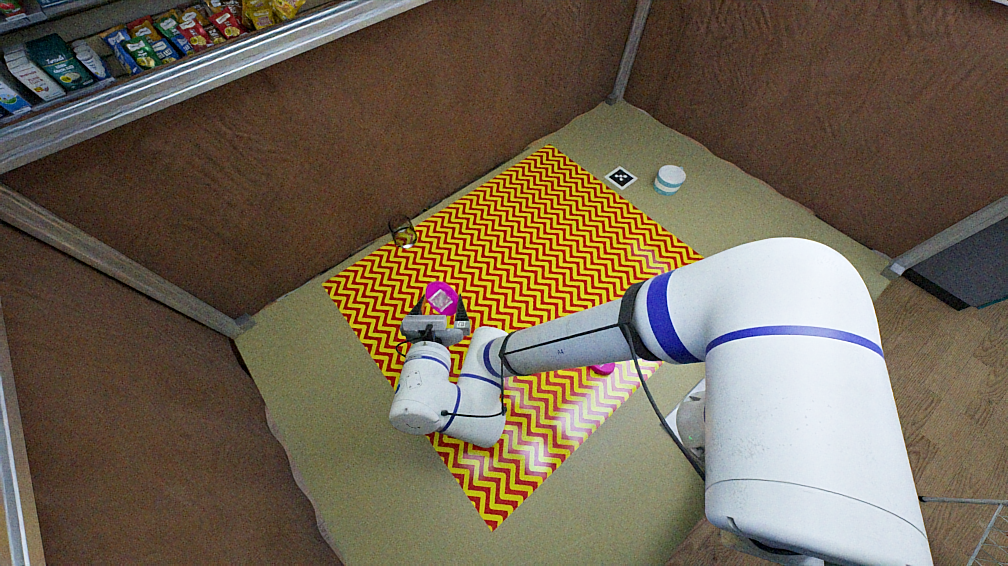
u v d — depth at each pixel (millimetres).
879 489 210
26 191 641
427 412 639
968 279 1937
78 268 727
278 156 885
